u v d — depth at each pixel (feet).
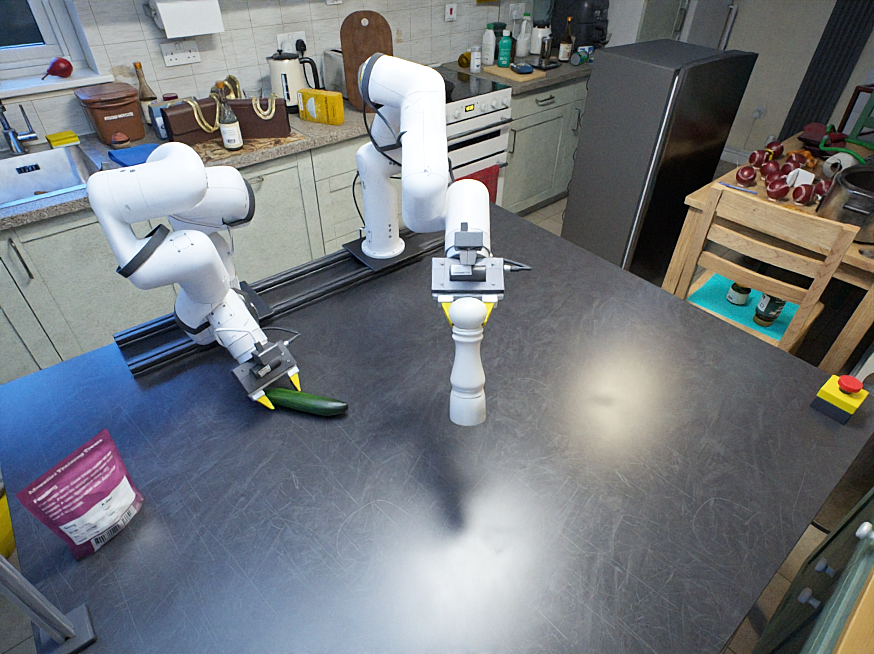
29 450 3.268
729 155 13.976
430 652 2.417
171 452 3.271
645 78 6.845
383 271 4.849
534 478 3.160
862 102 11.217
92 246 5.759
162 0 6.335
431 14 9.364
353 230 8.127
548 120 10.080
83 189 5.480
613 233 8.182
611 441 3.388
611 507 3.015
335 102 6.945
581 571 2.722
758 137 13.336
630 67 6.976
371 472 3.177
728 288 6.765
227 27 7.272
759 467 3.247
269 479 3.128
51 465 3.184
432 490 3.085
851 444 3.398
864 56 11.196
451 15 9.625
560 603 2.596
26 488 2.371
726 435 3.441
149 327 4.069
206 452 3.275
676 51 7.291
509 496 3.061
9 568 2.073
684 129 6.960
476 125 8.679
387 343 4.111
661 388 3.769
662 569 2.737
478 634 2.480
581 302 4.575
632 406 3.628
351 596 2.607
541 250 5.258
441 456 3.276
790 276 9.714
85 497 2.614
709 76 6.630
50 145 6.364
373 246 4.870
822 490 3.125
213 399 3.623
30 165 6.201
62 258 5.618
